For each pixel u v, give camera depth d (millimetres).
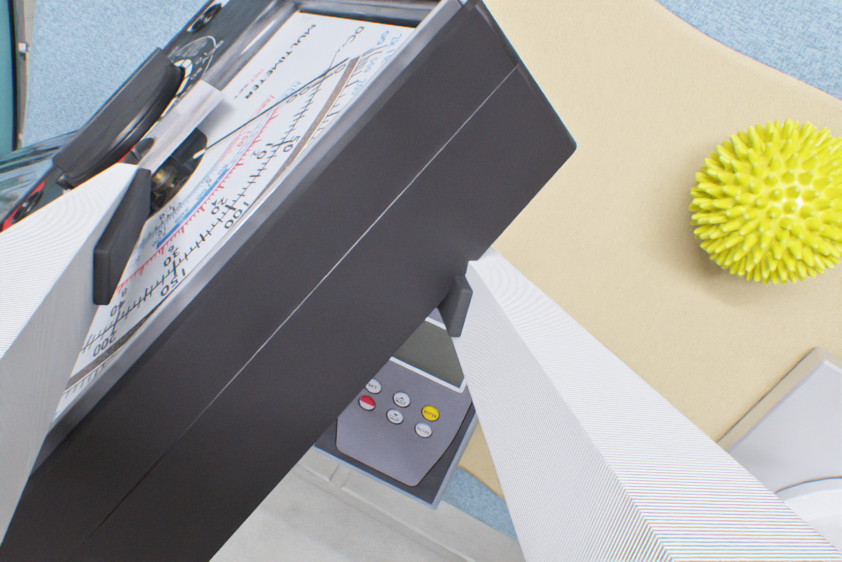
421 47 90
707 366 366
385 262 96
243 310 88
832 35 287
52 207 88
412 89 88
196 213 112
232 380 91
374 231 93
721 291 346
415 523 589
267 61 139
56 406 76
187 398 89
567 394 70
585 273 364
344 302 95
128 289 111
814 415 341
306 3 139
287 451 99
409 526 586
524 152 100
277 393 95
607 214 346
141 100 164
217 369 89
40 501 84
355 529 560
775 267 271
